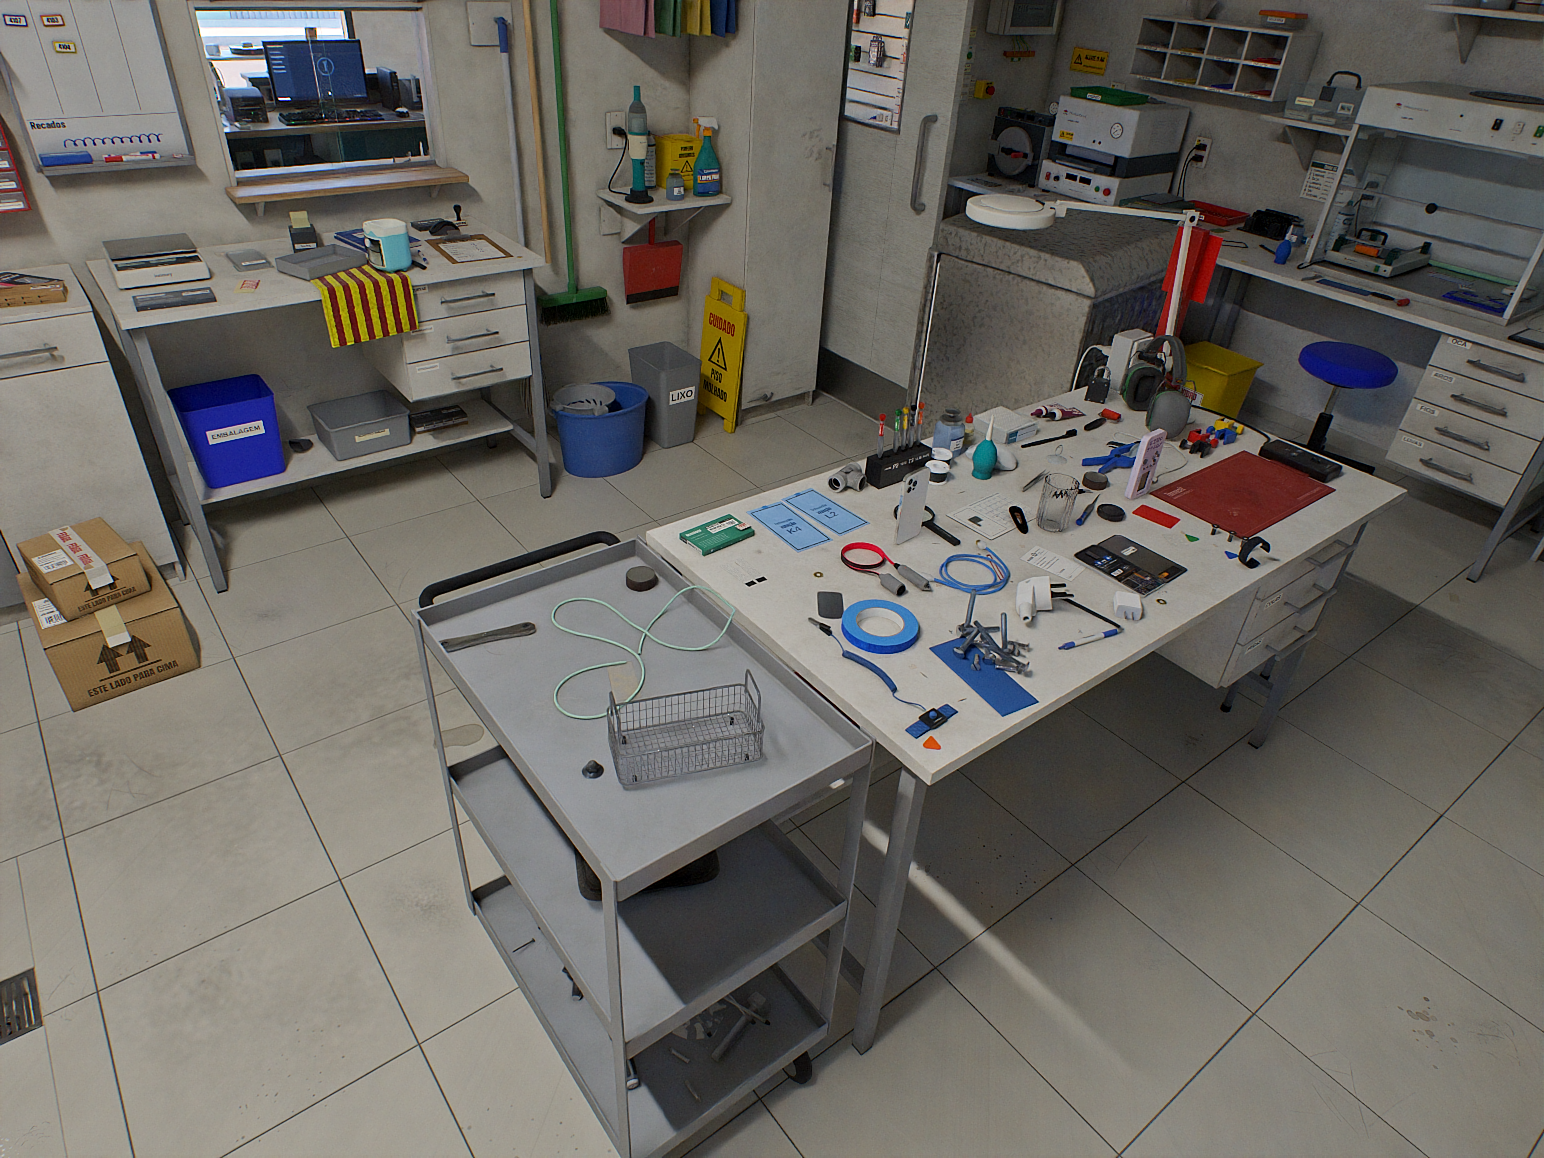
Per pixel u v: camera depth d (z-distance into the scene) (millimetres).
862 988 1720
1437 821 2390
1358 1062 1853
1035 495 2000
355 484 3453
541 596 1595
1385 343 3912
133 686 2501
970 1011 1898
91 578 2400
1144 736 2588
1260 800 2416
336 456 3154
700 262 3874
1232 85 3968
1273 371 4308
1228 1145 1710
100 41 2491
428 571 3033
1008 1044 1845
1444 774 2531
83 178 2614
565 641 1501
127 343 2818
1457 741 2641
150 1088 1686
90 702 2447
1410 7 3499
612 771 1280
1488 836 2358
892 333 3861
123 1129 1627
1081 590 1717
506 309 3009
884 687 1467
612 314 3842
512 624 1529
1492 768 2559
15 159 2508
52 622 2399
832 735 1361
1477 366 3123
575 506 3412
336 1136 1639
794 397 4193
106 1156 1591
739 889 1544
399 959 1921
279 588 2915
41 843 2099
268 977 1872
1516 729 2697
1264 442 2255
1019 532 1872
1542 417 3026
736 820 1185
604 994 1381
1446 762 2569
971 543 1828
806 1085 1758
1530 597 3273
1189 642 2160
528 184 3381
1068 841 2270
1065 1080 1794
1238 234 3961
